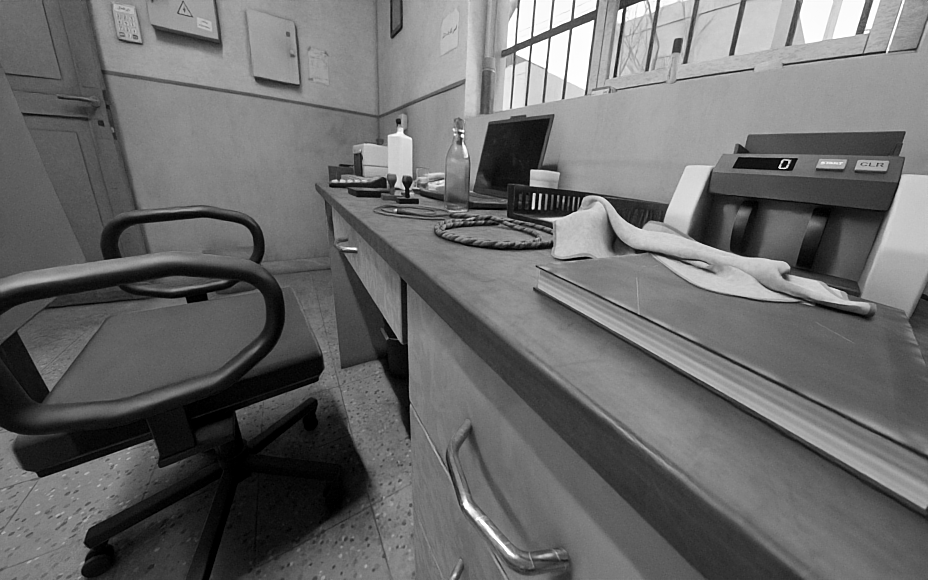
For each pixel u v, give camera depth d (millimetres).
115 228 661
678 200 430
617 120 772
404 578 691
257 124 2076
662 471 96
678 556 103
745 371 123
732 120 566
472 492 248
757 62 590
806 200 334
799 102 482
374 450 1010
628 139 754
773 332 157
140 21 1592
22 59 1270
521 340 161
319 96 2264
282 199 2303
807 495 87
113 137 1538
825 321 183
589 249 331
